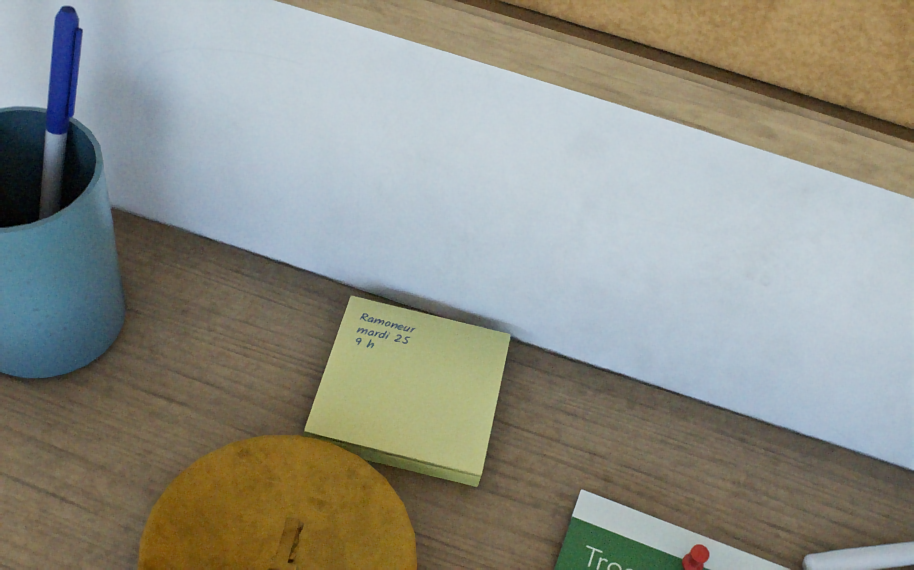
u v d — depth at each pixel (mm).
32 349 432
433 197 453
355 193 466
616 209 428
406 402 457
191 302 490
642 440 475
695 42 351
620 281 456
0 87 485
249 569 406
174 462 435
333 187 467
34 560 400
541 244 454
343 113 434
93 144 414
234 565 406
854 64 339
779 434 488
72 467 427
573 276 462
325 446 427
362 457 448
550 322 488
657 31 352
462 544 430
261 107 445
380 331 480
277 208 488
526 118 408
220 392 460
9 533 405
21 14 447
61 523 411
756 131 359
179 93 454
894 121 349
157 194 506
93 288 429
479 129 419
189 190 497
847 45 335
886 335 432
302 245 502
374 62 411
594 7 353
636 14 350
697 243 428
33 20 448
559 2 356
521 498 447
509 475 454
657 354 482
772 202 402
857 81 343
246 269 507
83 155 430
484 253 469
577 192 427
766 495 465
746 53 348
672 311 460
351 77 419
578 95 393
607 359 495
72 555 403
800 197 396
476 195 445
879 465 484
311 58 418
